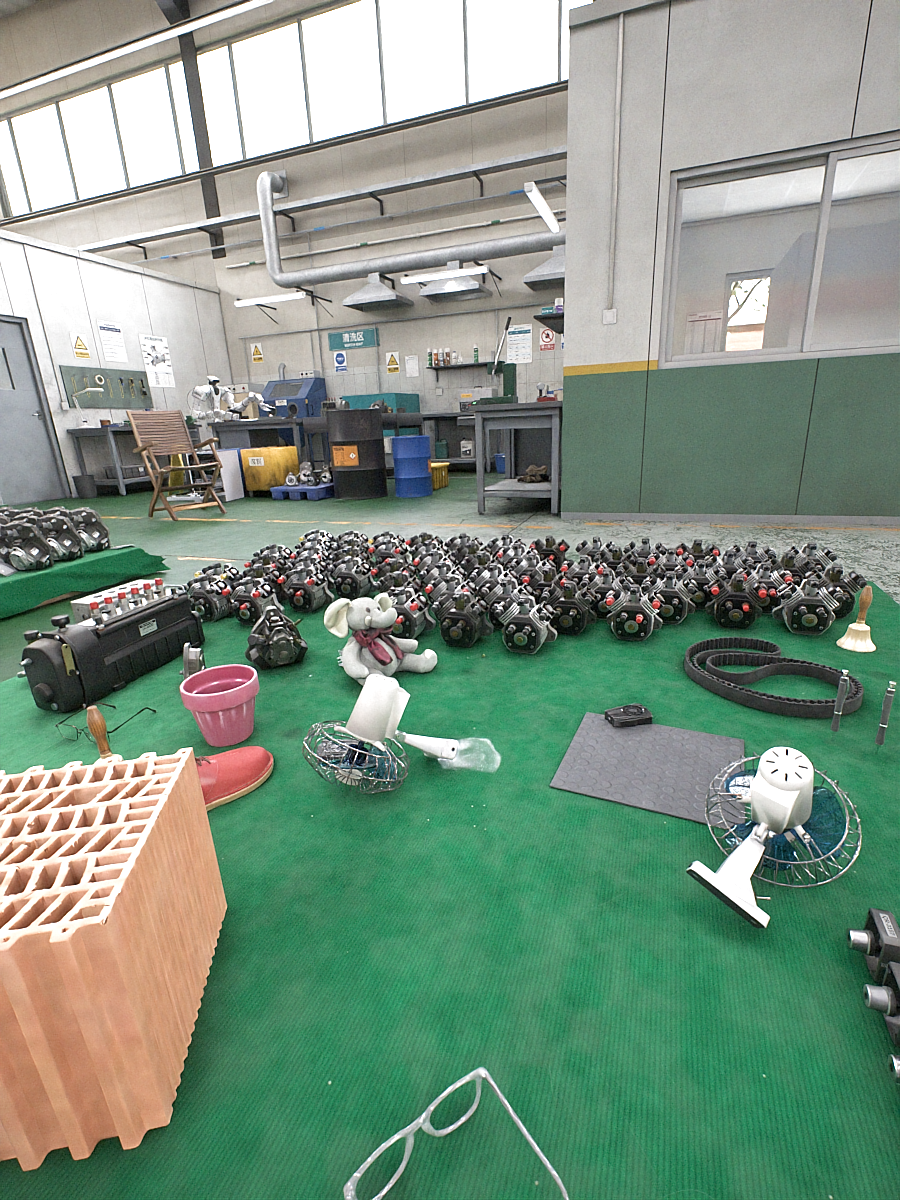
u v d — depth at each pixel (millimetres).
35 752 1121
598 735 1083
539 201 4841
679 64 3209
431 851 815
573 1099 512
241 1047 568
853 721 1098
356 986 619
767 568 1641
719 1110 499
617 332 3734
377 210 8082
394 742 998
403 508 5113
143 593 1529
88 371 7355
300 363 9232
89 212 9717
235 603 1743
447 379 8486
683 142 3311
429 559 2049
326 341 8960
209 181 8795
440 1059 549
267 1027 585
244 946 679
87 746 1135
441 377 8507
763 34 3052
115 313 7668
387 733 942
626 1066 536
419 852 814
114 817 572
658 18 3179
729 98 3181
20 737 1181
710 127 3248
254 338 9378
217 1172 470
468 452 8292
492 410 4306
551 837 831
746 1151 471
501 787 949
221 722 1077
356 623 1332
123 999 456
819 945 648
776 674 1285
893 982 574
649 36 3216
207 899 670
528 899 727
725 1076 525
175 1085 534
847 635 1430
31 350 6733
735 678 1255
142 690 1368
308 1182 463
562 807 894
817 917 683
